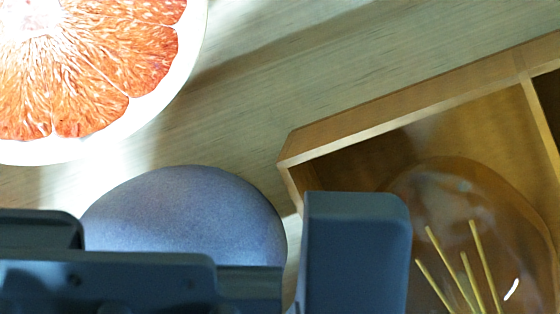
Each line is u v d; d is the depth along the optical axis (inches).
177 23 11.85
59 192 14.32
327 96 13.11
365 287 7.41
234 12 12.90
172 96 12.37
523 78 11.23
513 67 11.53
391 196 7.40
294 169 12.42
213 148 13.66
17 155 12.13
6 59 11.42
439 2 12.41
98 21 11.51
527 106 12.55
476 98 11.41
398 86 12.89
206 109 13.46
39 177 14.29
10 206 14.55
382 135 13.01
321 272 7.35
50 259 6.48
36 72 11.62
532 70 11.19
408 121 11.65
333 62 12.92
